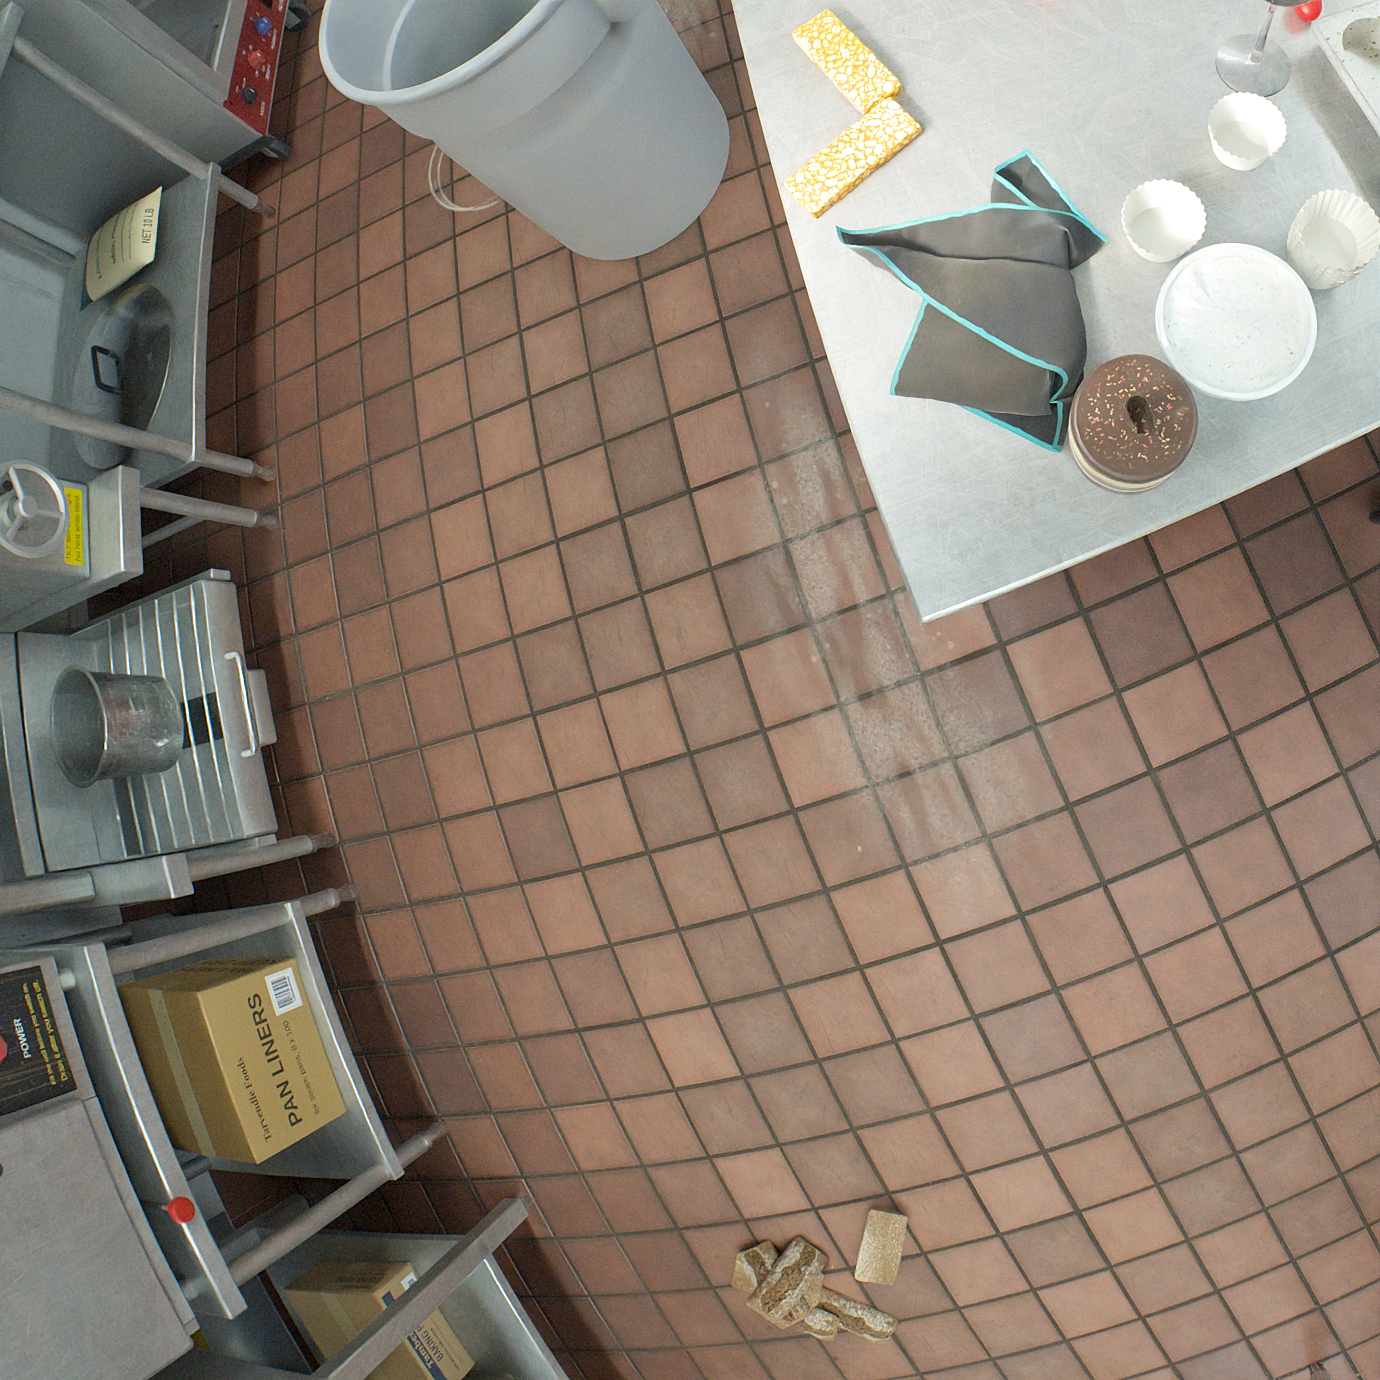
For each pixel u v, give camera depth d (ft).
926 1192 3.178
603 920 3.705
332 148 5.551
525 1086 3.196
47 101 3.418
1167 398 1.744
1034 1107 3.434
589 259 5.234
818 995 3.644
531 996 3.451
